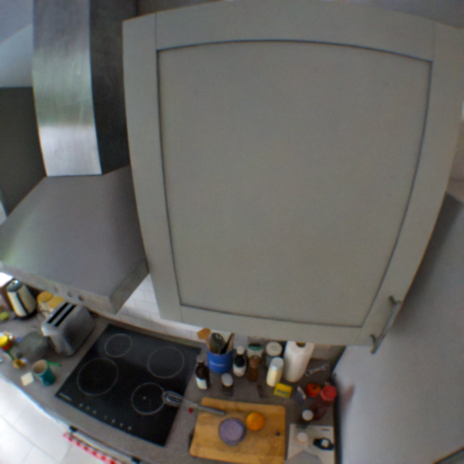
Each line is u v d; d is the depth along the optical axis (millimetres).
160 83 358
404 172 337
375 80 288
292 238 436
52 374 817
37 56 446
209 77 340
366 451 479
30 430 1114
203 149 397
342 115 325
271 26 281
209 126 377
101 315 1263
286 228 429
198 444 672
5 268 481
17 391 1259
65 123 523
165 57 336
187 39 310
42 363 820
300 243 437
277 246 449
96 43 438
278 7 264
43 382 740
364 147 338
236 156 391
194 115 373
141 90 361
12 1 408
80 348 1032
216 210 443
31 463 897
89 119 506
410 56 252
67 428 1224
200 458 634
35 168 705
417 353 418
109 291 409
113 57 511
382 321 468
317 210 402
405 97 286
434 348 364
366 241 406
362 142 335
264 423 725
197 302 563
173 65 340
